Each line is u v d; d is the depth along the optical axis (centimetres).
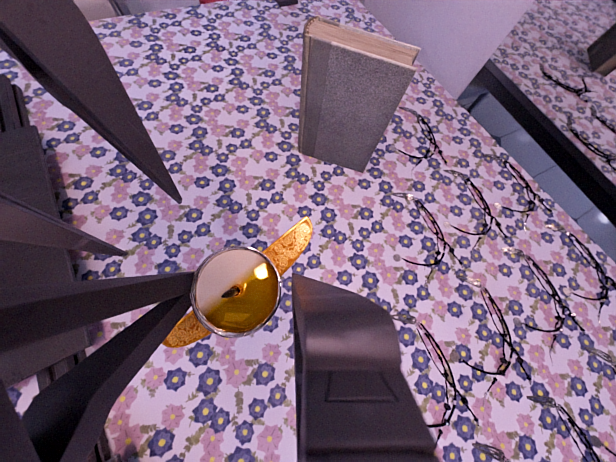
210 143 41.5
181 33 51.4
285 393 29.0
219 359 29.5
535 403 32.1
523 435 30.5
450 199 43.4
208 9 55.7
